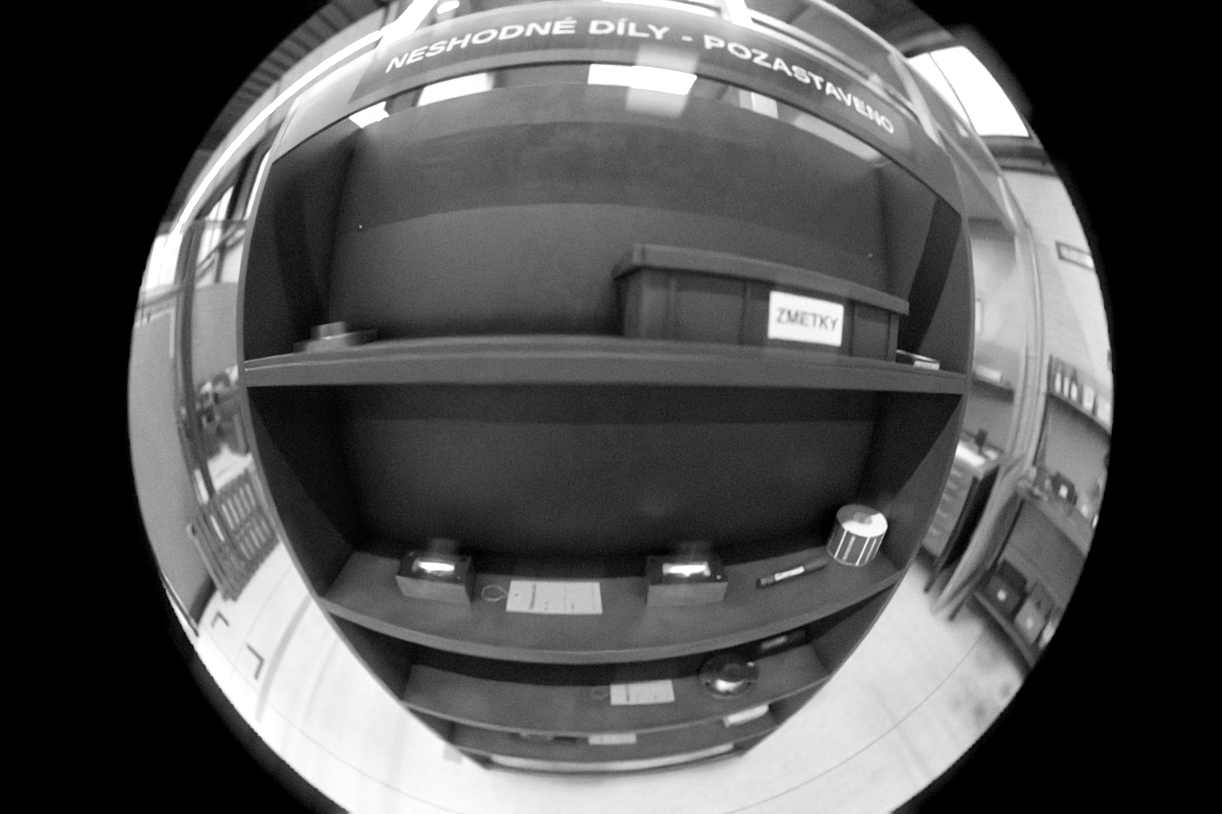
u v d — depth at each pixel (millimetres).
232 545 749
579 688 506
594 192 373
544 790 494
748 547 513
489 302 394
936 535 1247
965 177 734
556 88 320
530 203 368
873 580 378
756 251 411
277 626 673
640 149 362
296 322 284
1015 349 977
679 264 236
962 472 1129
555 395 432
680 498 489
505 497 460
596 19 149
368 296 366
